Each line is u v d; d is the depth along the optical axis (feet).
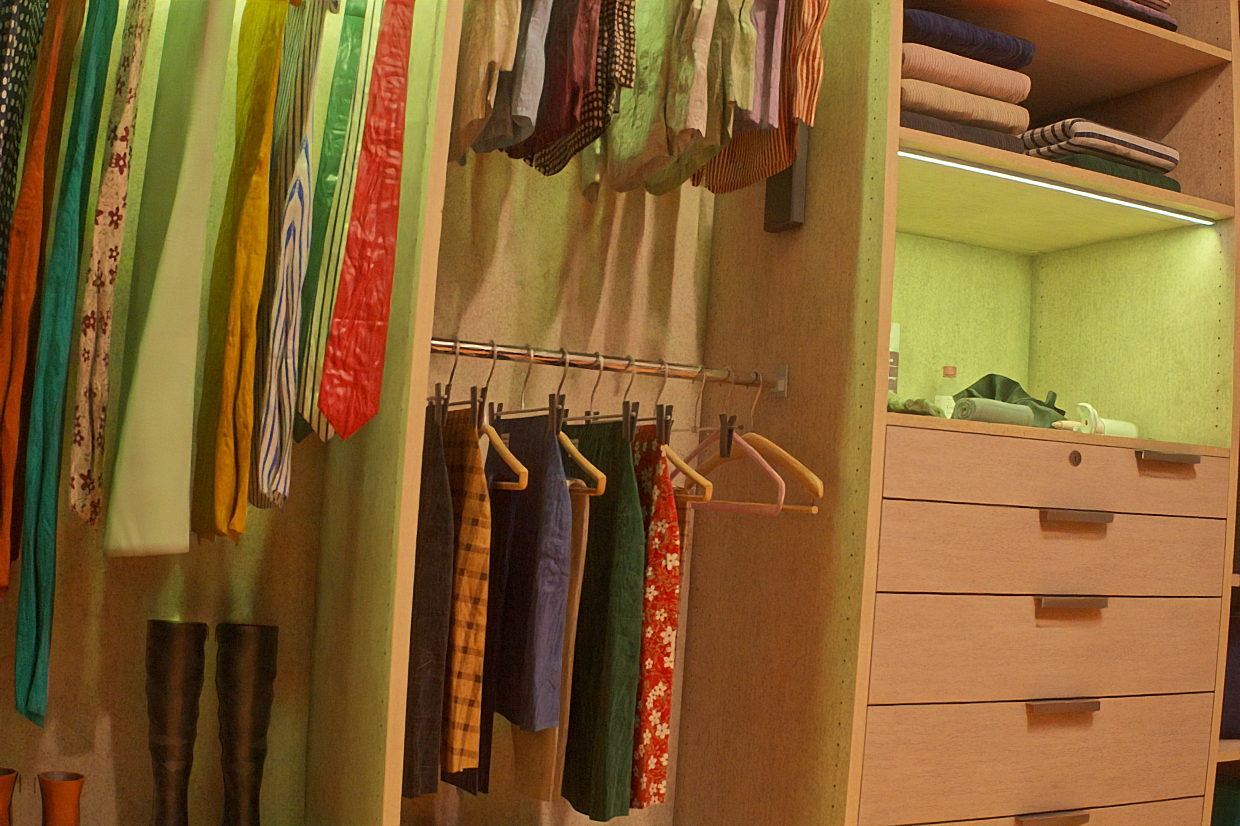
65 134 6.854
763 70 6.835
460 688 5.978
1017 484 6.860
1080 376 8.805
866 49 6.854
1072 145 7.438
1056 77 8.374
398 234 6.131
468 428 6.265
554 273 7.955
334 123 6.904
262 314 6.118
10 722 6.630
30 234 5.353
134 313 5.778
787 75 6.886
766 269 7.675
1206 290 7.791
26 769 6.650
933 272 9.028
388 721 5.533
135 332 5.744
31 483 5.281
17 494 6.257
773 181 7.502
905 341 8.916
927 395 8.971
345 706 6.360
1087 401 8.719
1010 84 7.208
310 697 7.255
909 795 6.542
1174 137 8.118
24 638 5.260
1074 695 6.981
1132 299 8.393
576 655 6.851
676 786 8.128
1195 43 7.553
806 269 7.253
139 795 6.887
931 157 6.884
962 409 6.986
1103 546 7.087
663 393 8.206
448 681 6.038
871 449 6.515
